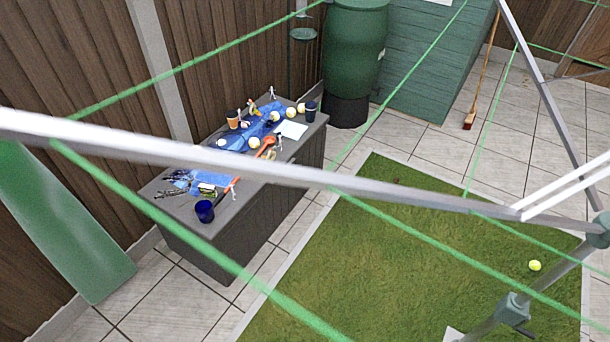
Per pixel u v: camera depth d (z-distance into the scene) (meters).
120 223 1.806
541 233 2.243
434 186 2.550
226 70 2.042
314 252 2.120
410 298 1.923
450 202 0.556
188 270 2.009
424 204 0.533
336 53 2.519
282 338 1.751
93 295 1.698
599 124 3.199
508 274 2.044
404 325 1.814
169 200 1.652
